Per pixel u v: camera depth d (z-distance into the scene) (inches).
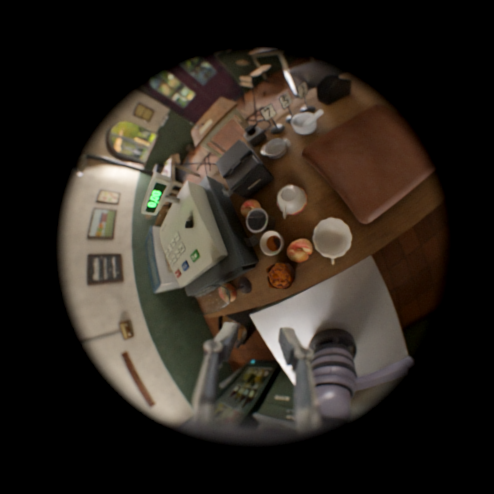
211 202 16.48
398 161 6.79
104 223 46.71
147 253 67.33
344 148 10.45
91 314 24.97
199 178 86.83
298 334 16.87
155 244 59.35
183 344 59.39
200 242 14.53
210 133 40.26
